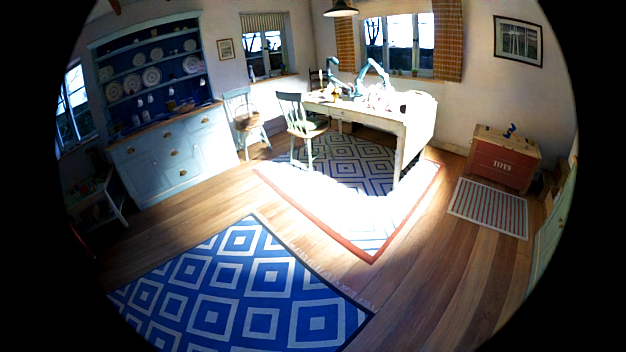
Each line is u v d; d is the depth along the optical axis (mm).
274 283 1078
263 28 2773
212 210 1755
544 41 878
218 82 2470
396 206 1598
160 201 1879
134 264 1052
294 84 3359
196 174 2156
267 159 2604
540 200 1119
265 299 971
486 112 1744
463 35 1623
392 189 1772
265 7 2555
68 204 864
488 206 1335
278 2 2660
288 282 1084
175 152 1903
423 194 1670
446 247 1130
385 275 1057
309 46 3331
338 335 744
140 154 1623
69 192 990
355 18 2701
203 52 2033
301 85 3467
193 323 744
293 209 1724
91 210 1286
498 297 631
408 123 1400
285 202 1817
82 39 927
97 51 1173
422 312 770
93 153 1379
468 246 1075
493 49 1423
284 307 923
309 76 3413
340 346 681
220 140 2283
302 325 814
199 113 2015
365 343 680
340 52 2939
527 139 1369
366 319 810
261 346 683
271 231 1499
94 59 1111
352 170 2174
